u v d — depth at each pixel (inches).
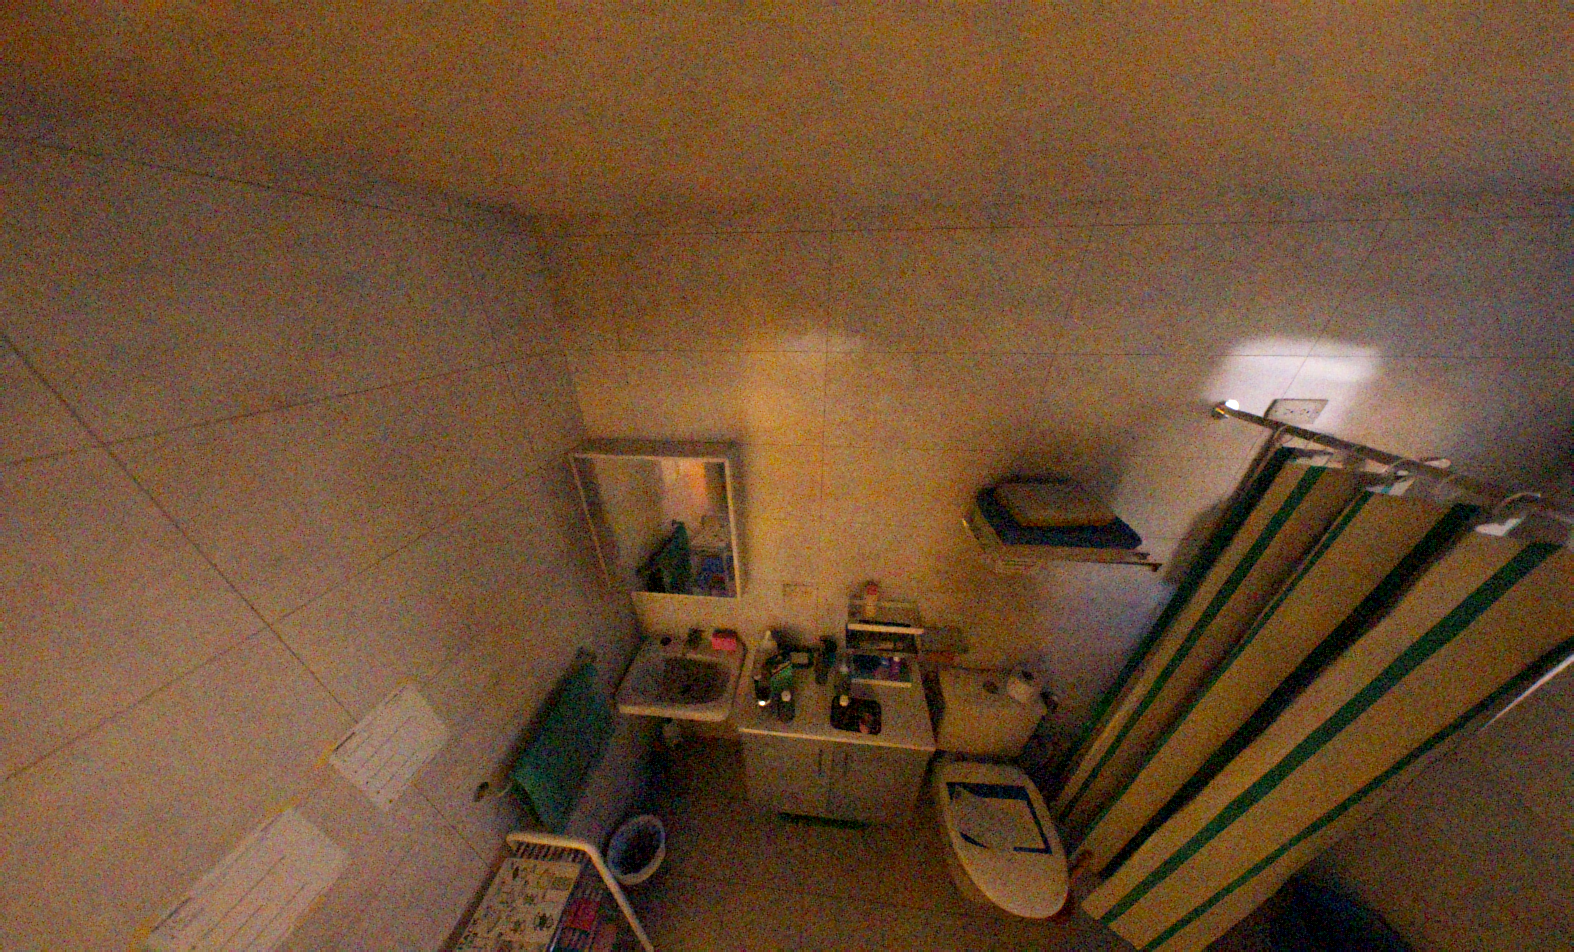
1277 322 38.42
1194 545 50.92
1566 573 22.94
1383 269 35.68
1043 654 62.89
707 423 49.57
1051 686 66.24
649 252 40.99
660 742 81.27
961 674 64.49
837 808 64.90
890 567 57.59
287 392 23.21
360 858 28.11
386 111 17.57
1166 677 46.24
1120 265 37.49
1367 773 31.72
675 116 18.22
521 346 40.37
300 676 24.39
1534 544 22.84
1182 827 41.80
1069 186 30.63
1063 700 67.61
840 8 11.37
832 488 52.25
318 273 24.34
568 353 47.04
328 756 25.96
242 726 22.03
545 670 46.17
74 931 17.27
